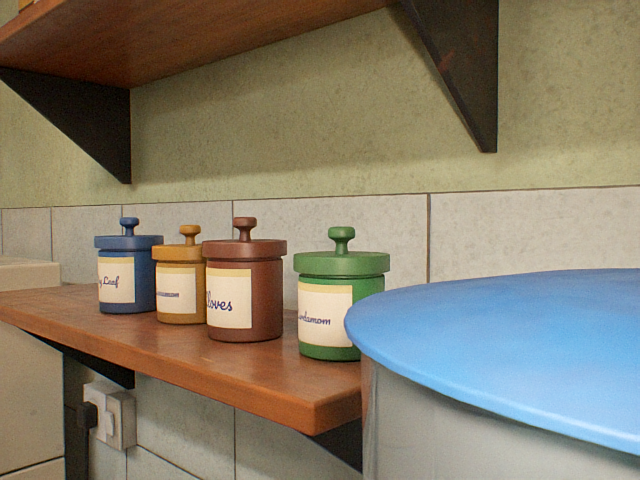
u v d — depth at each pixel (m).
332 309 0.409
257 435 0.715
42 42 0.649
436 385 0.110
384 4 0.536
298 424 0.328
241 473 0.740
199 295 0.556
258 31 0.613
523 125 0.465
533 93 0.459
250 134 0.705
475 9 0.437
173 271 0.552
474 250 0.499
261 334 0.478
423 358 0.122
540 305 0.148
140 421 0.920
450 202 0.514
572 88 0.437
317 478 0.644
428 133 0.528
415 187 0.540
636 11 0.405
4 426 0.908
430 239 0.530
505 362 0.112
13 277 0.912
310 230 0.638
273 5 0.538
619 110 0.415
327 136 0.616
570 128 0.439
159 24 0.590
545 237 0.456
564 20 0.440
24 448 0.931
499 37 0.477
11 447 0.916
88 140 0.841
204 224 0.779
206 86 0.766
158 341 0.482
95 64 0.743
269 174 0.683
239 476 0.743
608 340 0.116
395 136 0.554
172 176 0.831
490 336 0.129
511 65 0.470
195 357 0.427
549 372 0.105
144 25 0.592
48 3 0.554
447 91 0.513
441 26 0.401
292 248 0.660
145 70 0.774
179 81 0.810
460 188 0.507
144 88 0.877
